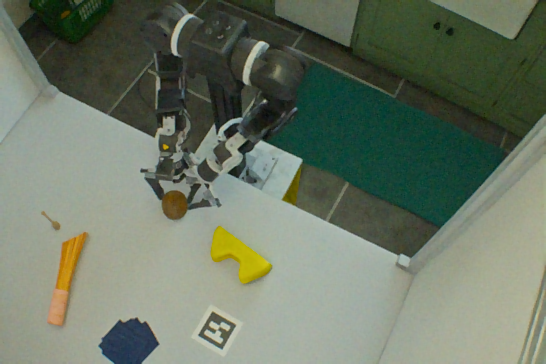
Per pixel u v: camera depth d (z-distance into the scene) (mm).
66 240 1298
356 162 2303
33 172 1385
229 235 1260
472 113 2445
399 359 964
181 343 1190
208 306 1232
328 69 2532
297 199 2224
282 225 1329
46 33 2641
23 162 1398
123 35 2629
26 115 1470
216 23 1056
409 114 2422
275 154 1787
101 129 1450
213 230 1320
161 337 1195
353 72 2536
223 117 1328
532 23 1766
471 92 2280
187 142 2341
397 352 1016
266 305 1236
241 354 1182
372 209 2209
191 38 1043
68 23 2440
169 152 1212
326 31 2462
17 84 1388
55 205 1341
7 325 1191
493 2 1774
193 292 1246
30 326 1193
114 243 1298
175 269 1271
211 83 1199
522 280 531
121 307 1224
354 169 2285
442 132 2382
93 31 2644
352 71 2539
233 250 1243
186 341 1192
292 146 2332
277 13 2542
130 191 1364
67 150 1417
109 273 1262
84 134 1442
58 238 1300
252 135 1175
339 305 1238
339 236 1318
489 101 2254
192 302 1235
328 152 2322
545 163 627
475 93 2276
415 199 2224
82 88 2473
